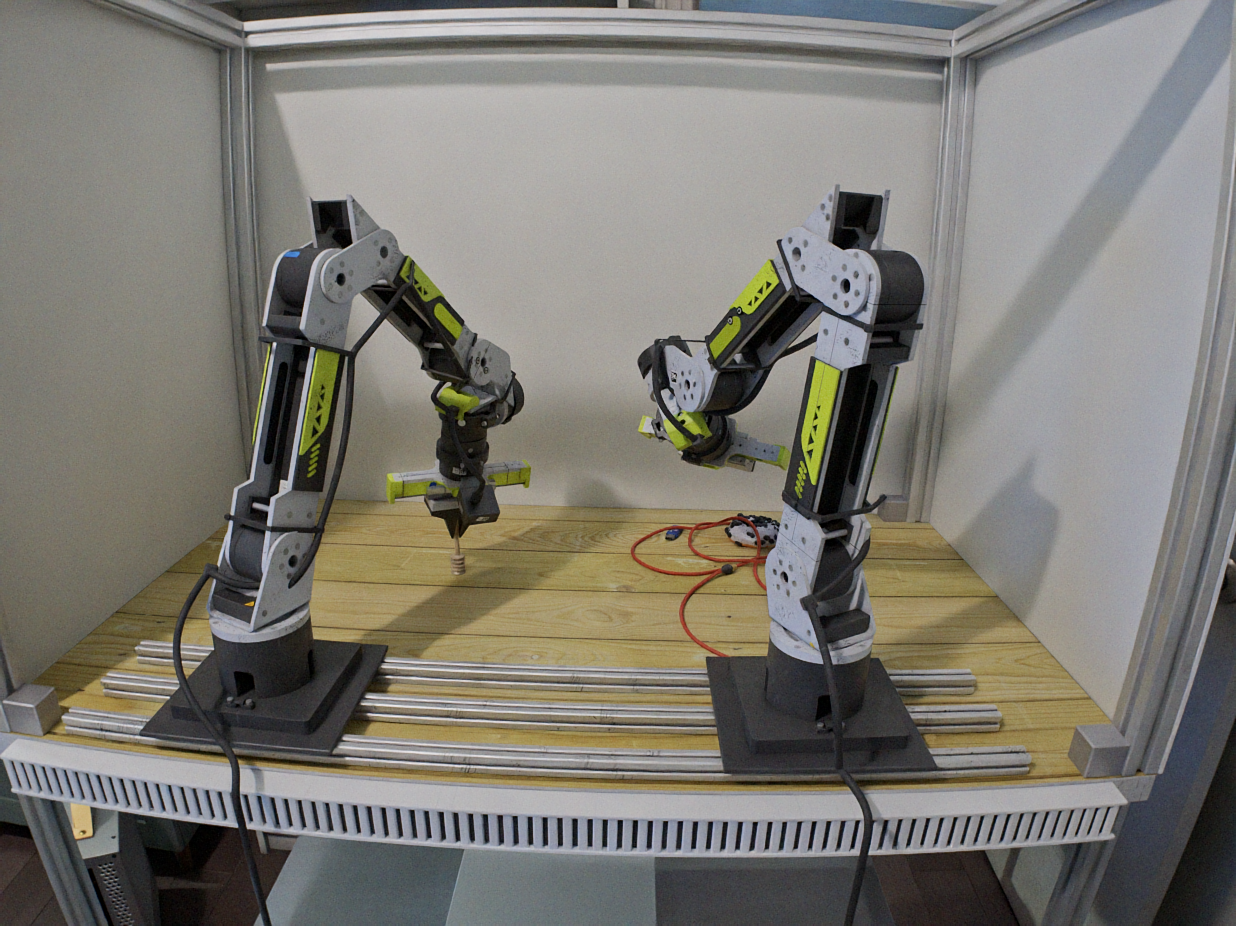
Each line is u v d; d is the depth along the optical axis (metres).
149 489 0.999
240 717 0.676
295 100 1.152
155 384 1.005
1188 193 0.637
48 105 0.737
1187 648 0.621
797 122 1.154
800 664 0.685
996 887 1.631
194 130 1.051
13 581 0.734
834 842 0.644
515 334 1.256
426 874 1.396
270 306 0.712
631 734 0.741
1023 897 1.511
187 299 1.076
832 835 0.642
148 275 0.972
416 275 0.803
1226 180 0.538
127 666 0.806
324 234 0.758
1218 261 0.555
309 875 1.369
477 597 1.008
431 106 1.155
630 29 1.083
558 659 0.870
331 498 0.735
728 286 1.229
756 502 1.331
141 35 0.889
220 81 1.106
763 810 0.645
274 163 1.180
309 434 0.708
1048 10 0.795
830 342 0.625
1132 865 1.149
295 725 0.674
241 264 1.196
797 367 1.264
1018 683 0.824
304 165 1.181
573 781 0.674
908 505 1.288
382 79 1.143
